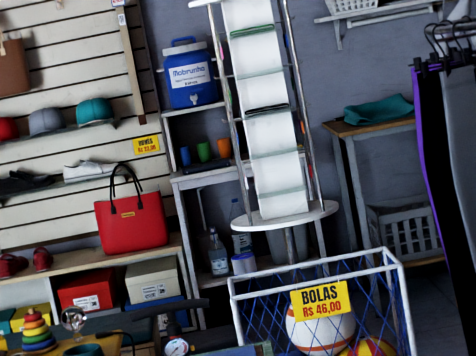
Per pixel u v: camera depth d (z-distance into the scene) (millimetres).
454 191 3029
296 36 5182
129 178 5225
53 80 5150
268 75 3492
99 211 4928
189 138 5229
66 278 5163
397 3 4970
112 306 4946
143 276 4921
